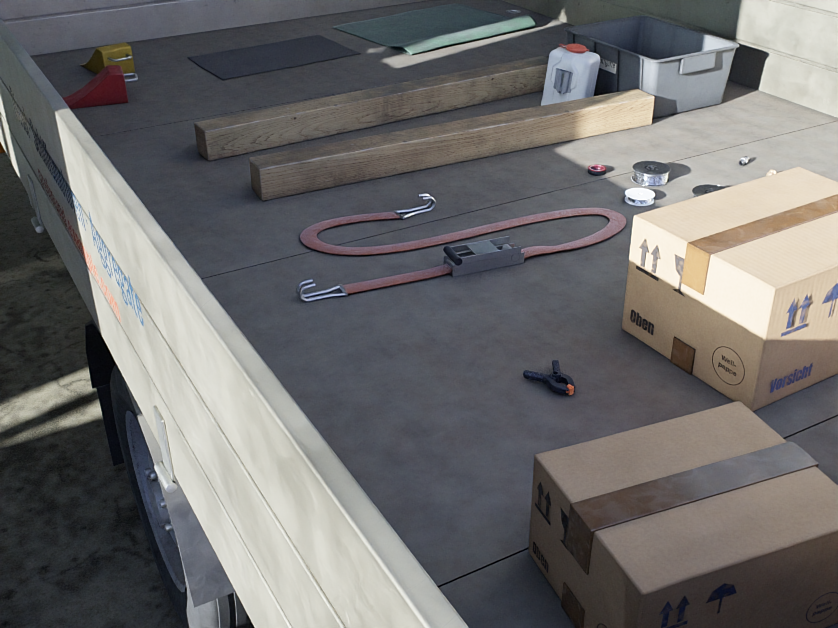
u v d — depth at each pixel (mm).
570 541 1098
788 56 2750
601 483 1112
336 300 1811
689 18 3043
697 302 1524
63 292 3819
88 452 2947
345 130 2593
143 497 2428
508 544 1253
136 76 2849
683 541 1030
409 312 1770
